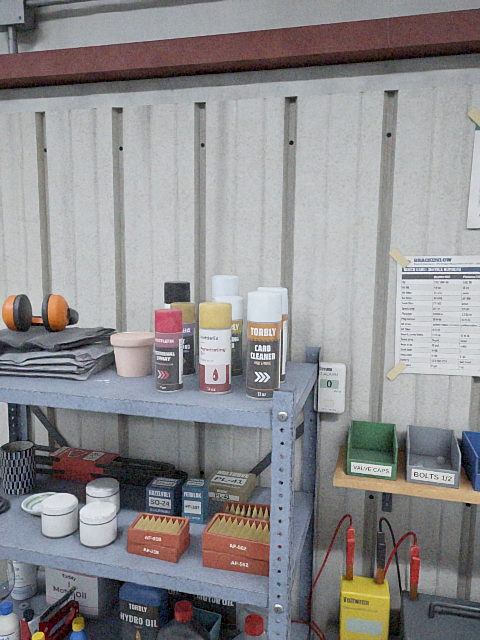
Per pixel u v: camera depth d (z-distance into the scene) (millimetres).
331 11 1236
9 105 1469
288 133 1301
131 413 999
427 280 1244
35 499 1290
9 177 1498
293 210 1316
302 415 1367
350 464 1166
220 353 1024
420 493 1114
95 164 1427
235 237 1354
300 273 1321
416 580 1229
